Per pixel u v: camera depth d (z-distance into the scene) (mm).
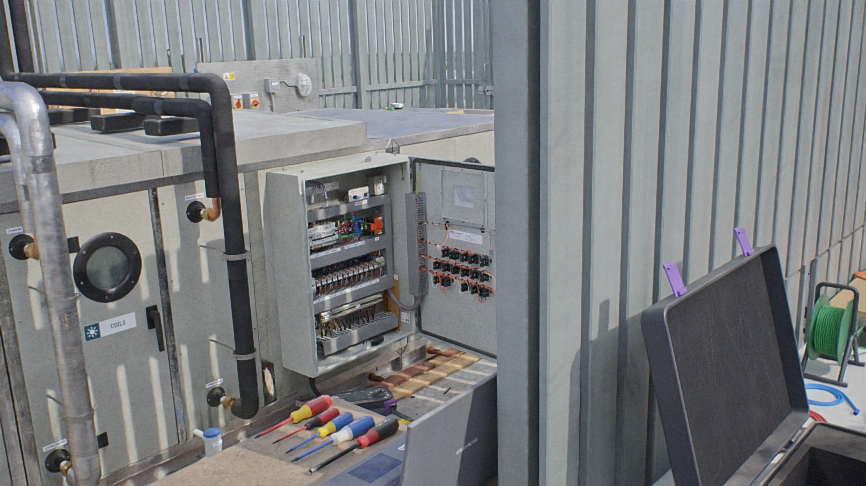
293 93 6627
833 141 2094
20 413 2456
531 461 1258
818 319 1870
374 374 3635
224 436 3102
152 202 2689
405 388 3622
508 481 1284
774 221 1846
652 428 1484
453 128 3818
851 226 2361
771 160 1754
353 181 3344
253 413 2834
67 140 2868
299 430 1607
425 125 4007
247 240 3005
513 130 1135
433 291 3407
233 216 2645
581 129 1136
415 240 3324
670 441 1153
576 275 1184
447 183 3214
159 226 2721
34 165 2142
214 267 2912
